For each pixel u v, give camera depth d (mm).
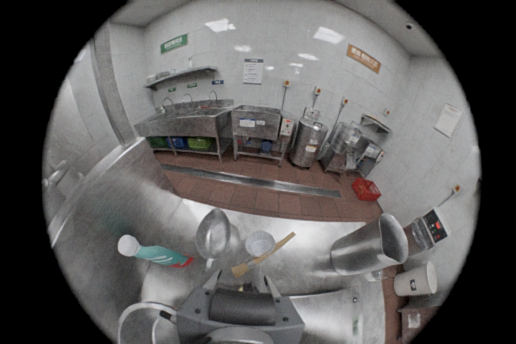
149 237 192
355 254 171
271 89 1404
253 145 2191
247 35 806
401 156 992
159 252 120
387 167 1307
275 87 1373
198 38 766
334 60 884
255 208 1240
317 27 579
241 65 1157
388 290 411
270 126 1340
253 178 1587
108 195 91
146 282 130
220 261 234
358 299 128
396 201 1041
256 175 1636
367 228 176
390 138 1204
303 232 315
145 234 180
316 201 1387
